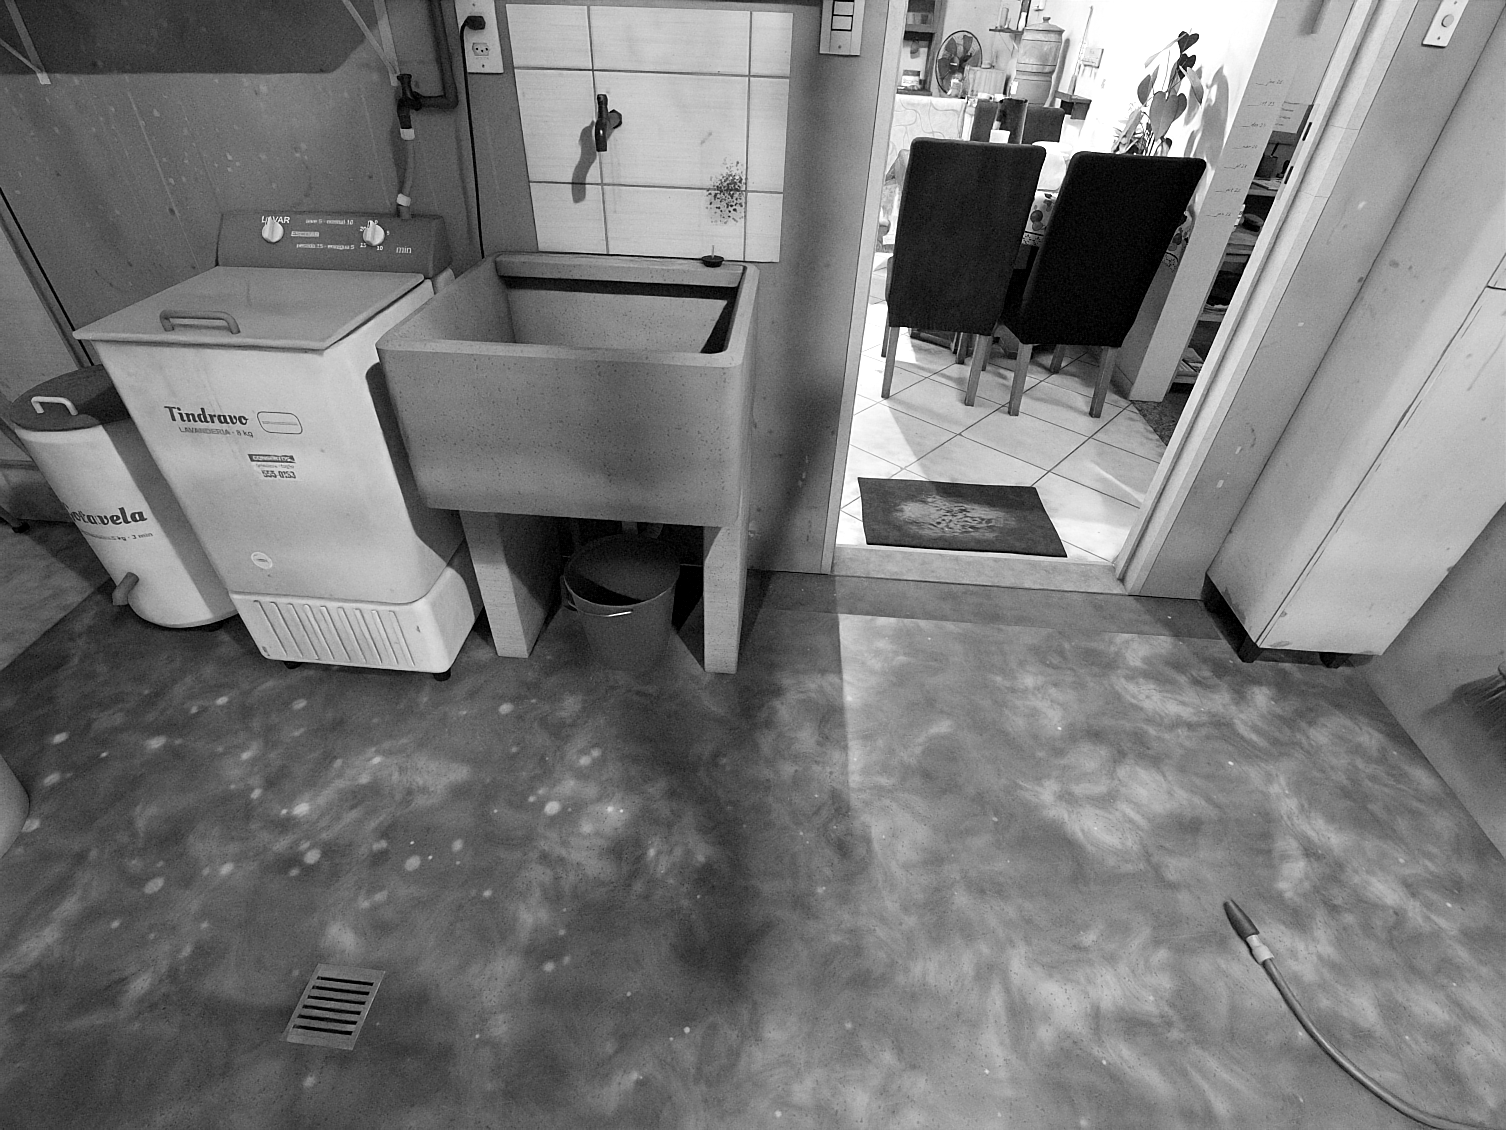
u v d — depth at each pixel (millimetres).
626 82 1326
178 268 1609
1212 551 1911
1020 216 2483
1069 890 1325
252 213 1432
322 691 1642
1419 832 1436
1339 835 1428
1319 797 1500
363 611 1513
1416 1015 1156
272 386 1175
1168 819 1450
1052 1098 1059
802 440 1787
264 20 1297
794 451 1808
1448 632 1559
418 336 1197
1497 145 1163
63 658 1688
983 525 2258
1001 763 1550
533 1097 1041
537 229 1505
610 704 1645
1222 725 1652
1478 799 1457
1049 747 1588
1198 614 1966
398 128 1402
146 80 1368
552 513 1290
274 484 1303
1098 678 1761
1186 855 1386
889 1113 1040
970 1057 1102
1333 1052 1099
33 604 1833
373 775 1470
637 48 1290
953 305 2748
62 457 1415
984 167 2385
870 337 3557
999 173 2391
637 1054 1091
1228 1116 1042
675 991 1166
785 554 2018
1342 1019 1151
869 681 1729
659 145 1390
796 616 1905
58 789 1407
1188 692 1732
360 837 1359
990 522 2275
